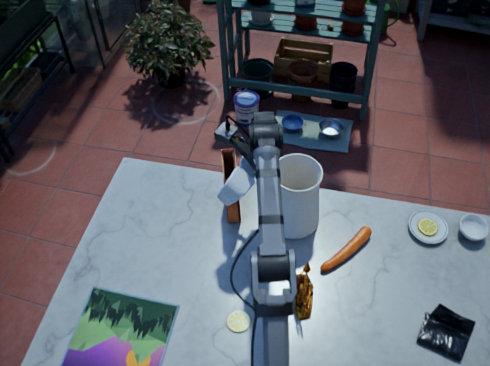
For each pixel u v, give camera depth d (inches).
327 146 100.52
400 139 102.14
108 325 44.07
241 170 42.57
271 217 34.84
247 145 42.28
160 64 101.28
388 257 48.48
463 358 40.78
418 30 127.23
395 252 48.84
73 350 42.31
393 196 91.75
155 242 50.50
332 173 96.07
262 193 35.72
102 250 49.91
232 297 46.08
